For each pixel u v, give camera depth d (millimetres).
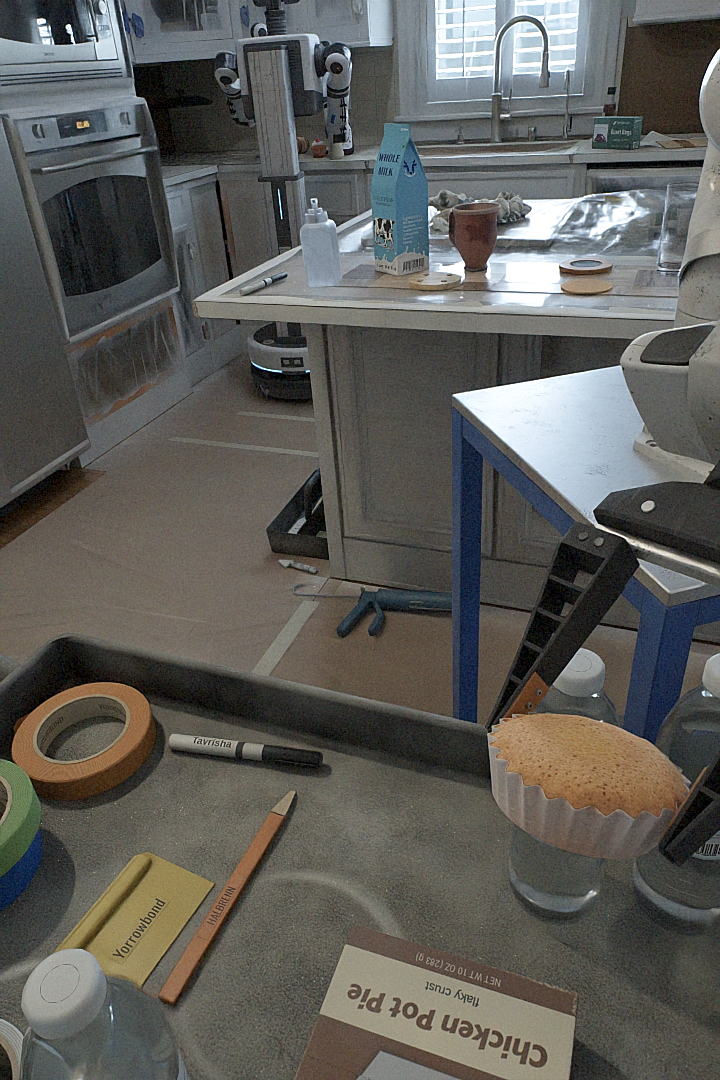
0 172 2346
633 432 865
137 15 3363
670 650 648
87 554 2461
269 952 510
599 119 3081
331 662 1942
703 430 336
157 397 3405
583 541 330
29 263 2499
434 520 2032
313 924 525
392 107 3779
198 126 4183
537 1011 425
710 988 473
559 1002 428
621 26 3285
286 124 2892
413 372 1836
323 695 640
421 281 1441
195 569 2345
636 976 482
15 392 2521
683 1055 443
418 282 1437
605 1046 449
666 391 346
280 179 2984
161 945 517
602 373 1025
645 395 359
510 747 272
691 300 753
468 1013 426
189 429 3272
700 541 294
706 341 320
